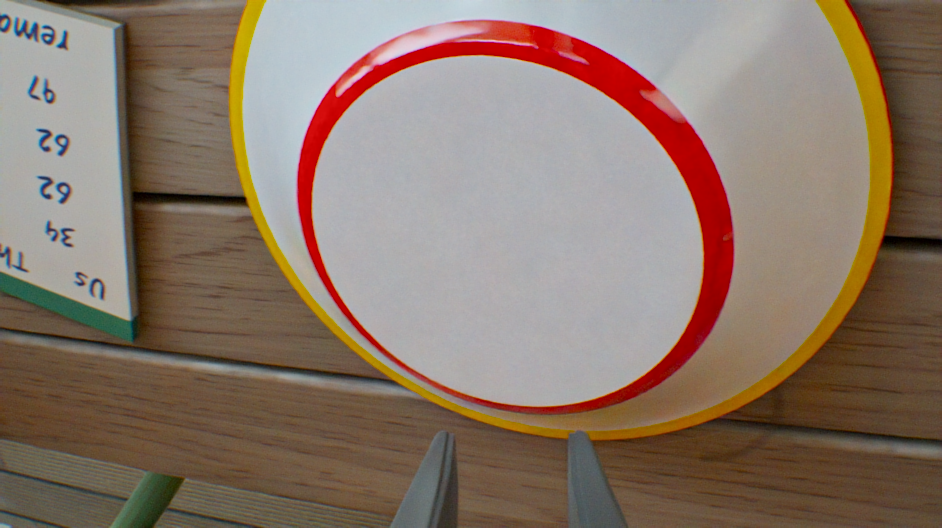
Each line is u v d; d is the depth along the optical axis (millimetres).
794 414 320
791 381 313
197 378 406
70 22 314
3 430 483
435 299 277
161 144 341
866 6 241
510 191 249
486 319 275
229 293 372
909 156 259
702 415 321
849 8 236
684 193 234
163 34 314
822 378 309
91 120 335
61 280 389
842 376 306
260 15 288
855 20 237
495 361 283
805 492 337
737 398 313
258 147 309
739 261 247
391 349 293
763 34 234
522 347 276
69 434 463
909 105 251
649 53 227
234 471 434
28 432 476
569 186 242
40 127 345
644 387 274
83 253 375
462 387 293
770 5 234
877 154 253
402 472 397
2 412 474
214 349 393
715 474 345
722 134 232
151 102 331
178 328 393
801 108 241
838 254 268
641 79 226
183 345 398
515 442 367
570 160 238
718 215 237
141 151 346
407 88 241
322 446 404
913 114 252
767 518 349
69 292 391
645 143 230
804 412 319
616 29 226
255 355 387
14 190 368
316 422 397
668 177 233
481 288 269
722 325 261
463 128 243
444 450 140
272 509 1717
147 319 397
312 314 364
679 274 247
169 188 351
